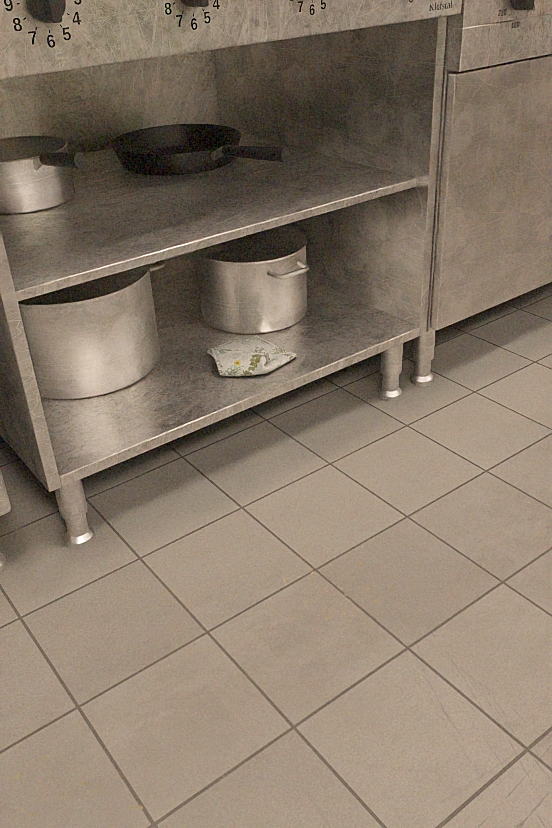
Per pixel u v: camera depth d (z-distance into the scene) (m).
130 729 0.989
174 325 1.597
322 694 1.022
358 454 1.477
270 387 1.366
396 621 1.122
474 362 1.762
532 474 1.402
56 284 1.073
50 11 0.847
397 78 1.367
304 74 1.555
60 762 0.954
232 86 1.761
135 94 1.698
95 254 1.149
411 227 1.465
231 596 1.178
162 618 1.146
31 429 1.119
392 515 1.322
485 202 1.478
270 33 1.049
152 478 1.440
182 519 1.337
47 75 1.572
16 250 1.178
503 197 1.505
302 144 1.636
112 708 1.017
